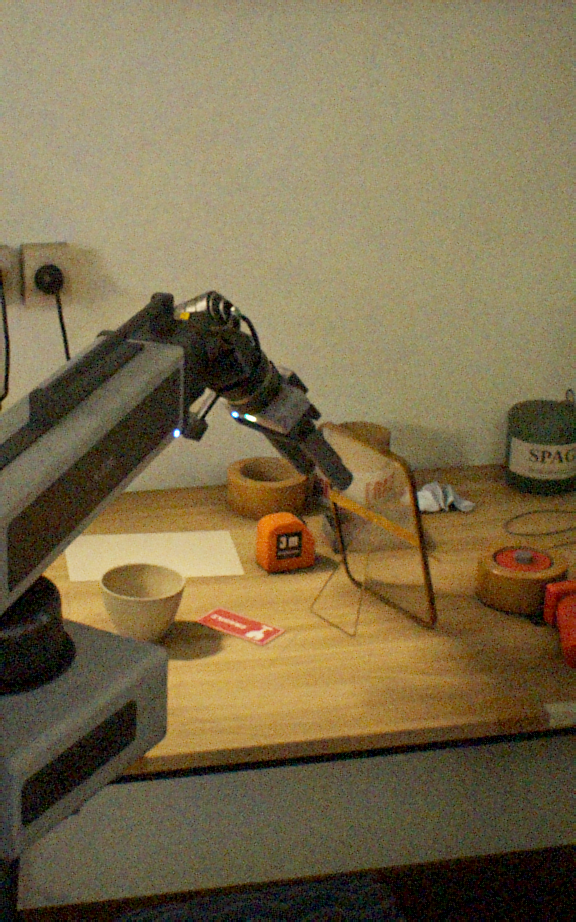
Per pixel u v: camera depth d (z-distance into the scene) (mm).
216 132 2615
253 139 2629
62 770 1540
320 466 2204
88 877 2940
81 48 2541
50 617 1605
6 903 2169
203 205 2643
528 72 2681
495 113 2690
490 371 2814
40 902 2936
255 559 2521
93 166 2594
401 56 2636
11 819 1497
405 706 2161
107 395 1792
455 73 2660
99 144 2586
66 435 1697
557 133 2719
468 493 2732
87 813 2904
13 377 2663
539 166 2729
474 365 2805
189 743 2082
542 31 2667
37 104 2552
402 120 2665
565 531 2612
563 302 2804
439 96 2665
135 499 2702
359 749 2110
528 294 2788
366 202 2691
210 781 2931
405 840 3041
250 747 2080
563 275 2790
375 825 3020
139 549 2544
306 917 2676
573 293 2802
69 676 1611
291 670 2239
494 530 2614
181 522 2630
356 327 2747
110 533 2593
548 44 2675
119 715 1604
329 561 2517
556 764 3056
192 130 2607
